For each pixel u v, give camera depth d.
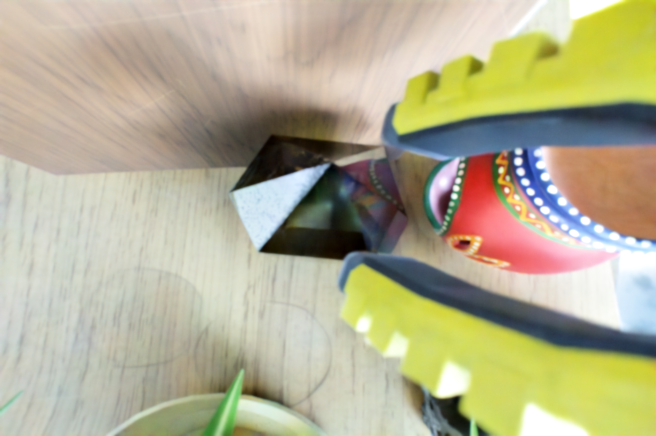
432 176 0.239
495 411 0.051
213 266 0.231
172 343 0.218
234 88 0.139
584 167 0.158
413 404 0.220
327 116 0.170
